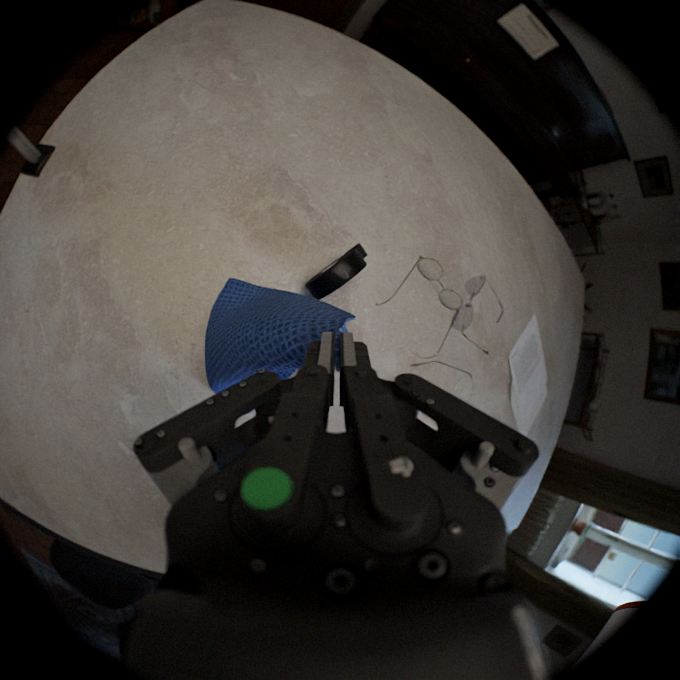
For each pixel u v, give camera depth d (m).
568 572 1.054
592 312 1.750
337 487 0.055
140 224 0.260
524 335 0.629
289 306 0.236
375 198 0.403
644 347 1.179
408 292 0.443
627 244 1.393
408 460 0.053
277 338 0.186
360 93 0.371
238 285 0.320
